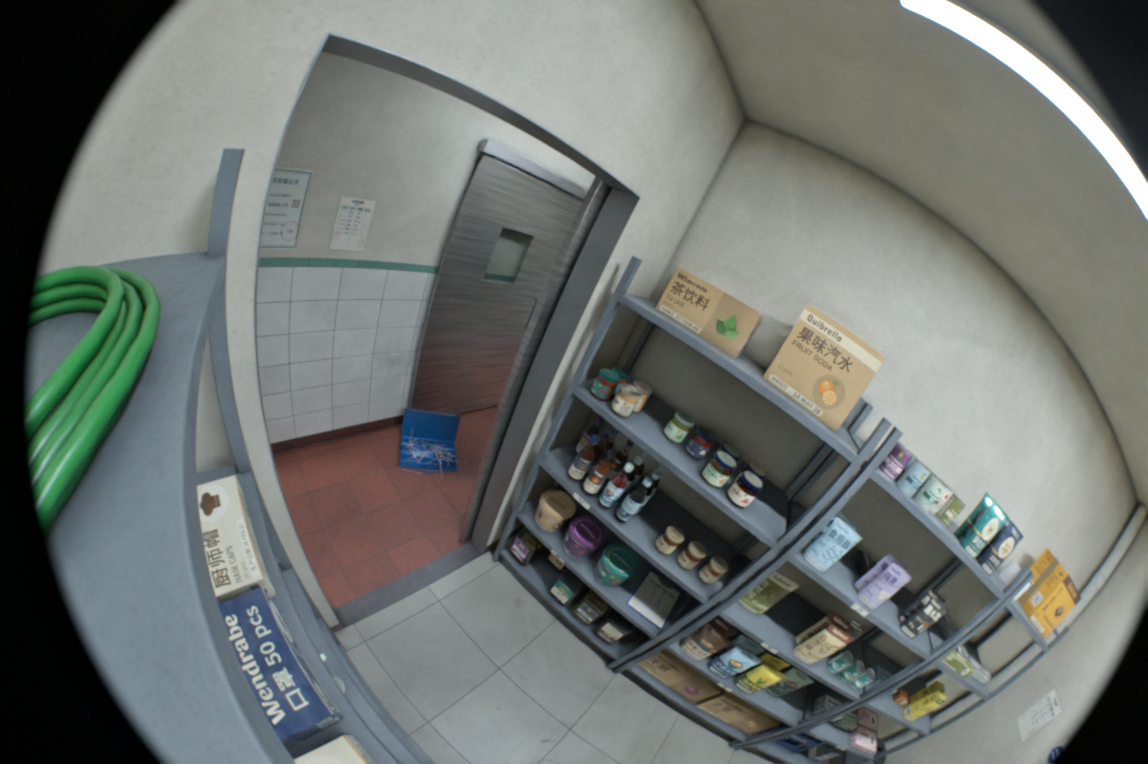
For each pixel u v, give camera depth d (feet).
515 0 0.962
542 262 8.399
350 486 5.541
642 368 5.296
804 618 3.784
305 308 4.229
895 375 3.299
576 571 4.743
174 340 0.313
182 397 0.274
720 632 3.771
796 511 3.925
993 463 2.420
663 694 4.259
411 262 5.627
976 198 1.608
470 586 5.252
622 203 3.369
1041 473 1.788
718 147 3.686
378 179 4.010
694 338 3.325
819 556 2.902
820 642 2.889
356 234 4.318
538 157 6.229
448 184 5.149
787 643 3.265
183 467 0.217
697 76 2.441
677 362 4.973
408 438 7.385
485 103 1.575
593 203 3.409
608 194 3.483
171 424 0.228
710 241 4.400
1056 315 1.357
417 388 7.502
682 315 3.721
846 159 3.057
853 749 2.295
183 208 0.445
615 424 3.969
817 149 3.251
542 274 8.695
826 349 2.902
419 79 1.219
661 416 4.621
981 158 1.119
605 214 3.501
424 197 4.950
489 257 6.961
